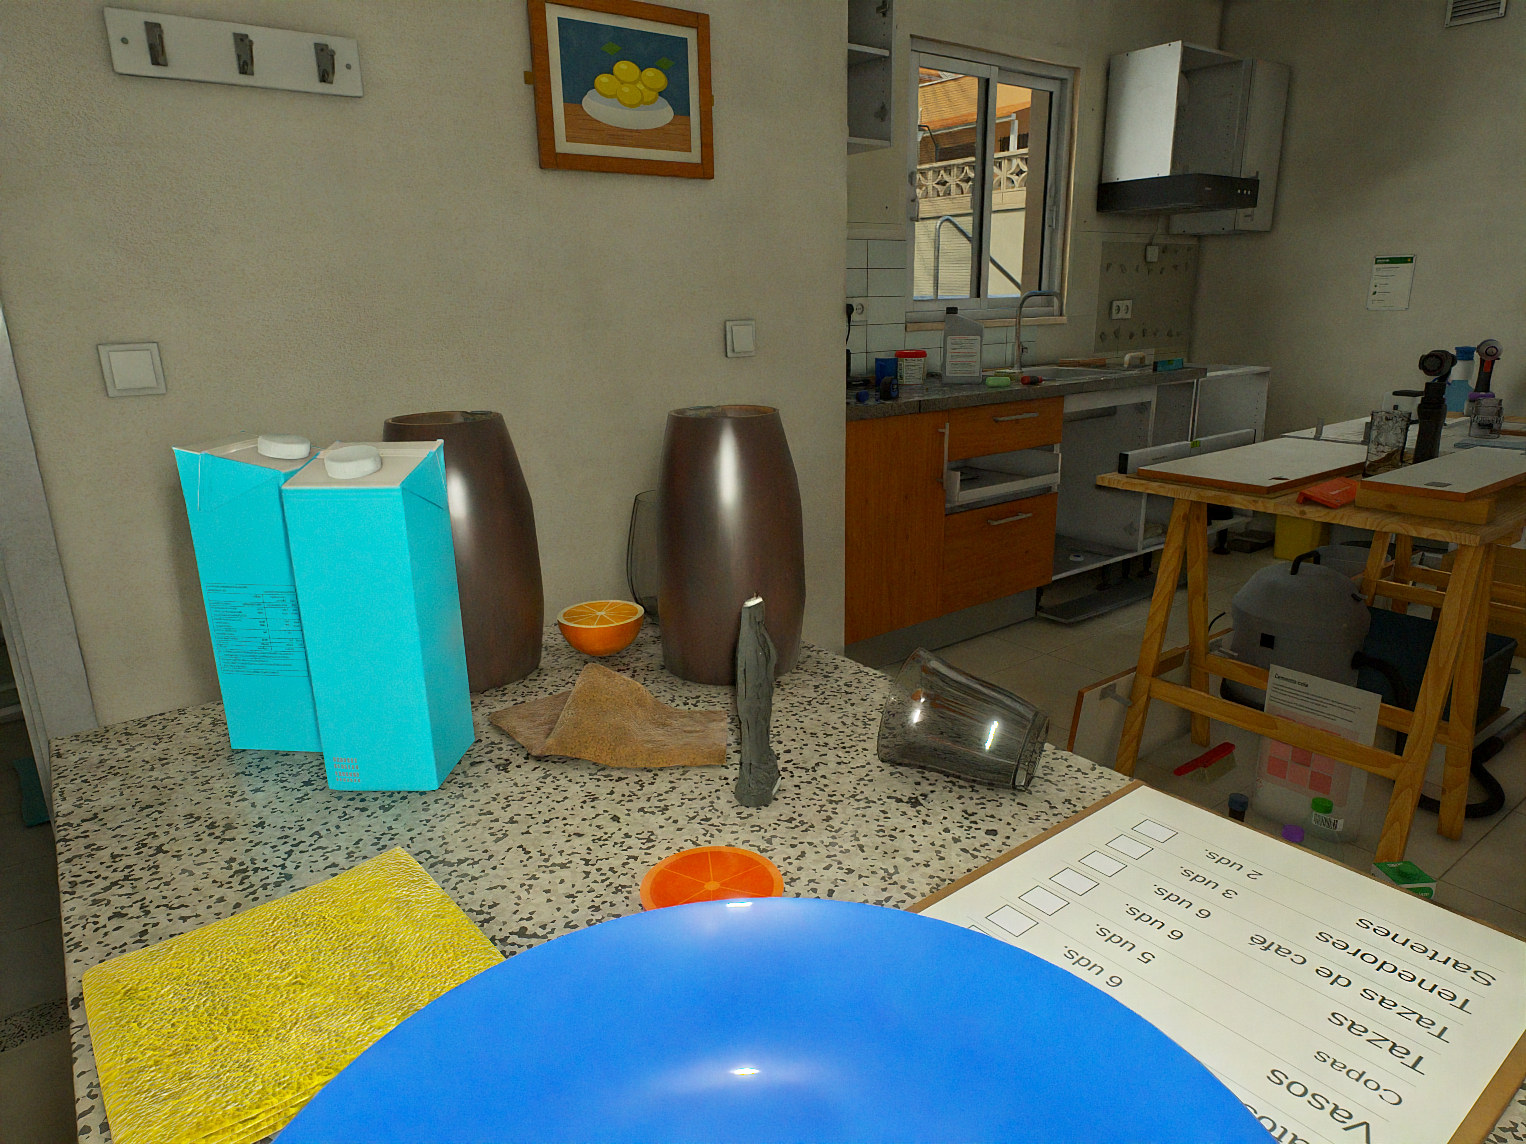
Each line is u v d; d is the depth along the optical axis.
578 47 1.849
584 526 2.091
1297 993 0.413
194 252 1.558
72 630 1.557
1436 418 2.092
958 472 3.110
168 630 1.650
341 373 1.730
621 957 0.338
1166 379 3.725
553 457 2.013
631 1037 0.337
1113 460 3.950
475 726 0.697
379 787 0.603
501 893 0.500
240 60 1.523
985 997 0.325
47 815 2.356
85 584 1.564
